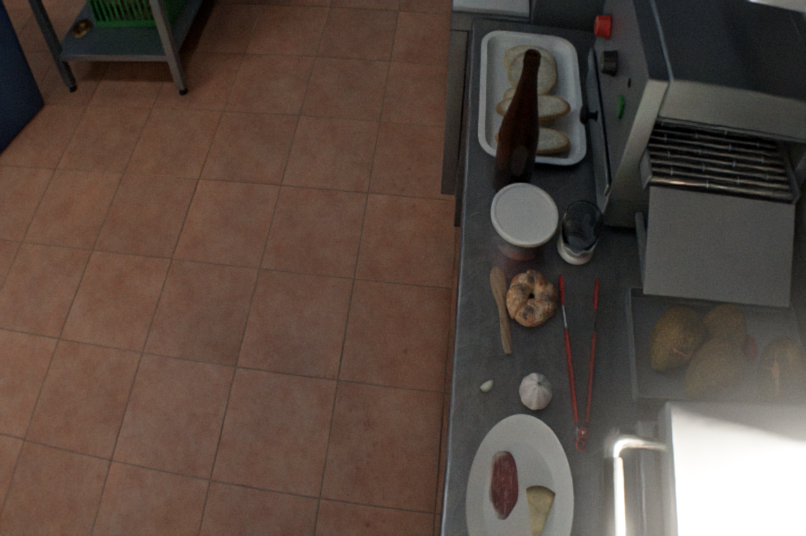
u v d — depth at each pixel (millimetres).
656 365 884
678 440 740
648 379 899
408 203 2318
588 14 1429
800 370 816
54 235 2269
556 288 1064
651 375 902
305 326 2060
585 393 964
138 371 1976
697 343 852
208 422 1888
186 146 2489
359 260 2192
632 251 1102
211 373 1974
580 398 960
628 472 818
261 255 2208
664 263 937
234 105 2606
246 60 2757
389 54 2757
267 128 2530
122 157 2469
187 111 2596
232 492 1775
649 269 939
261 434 1869
